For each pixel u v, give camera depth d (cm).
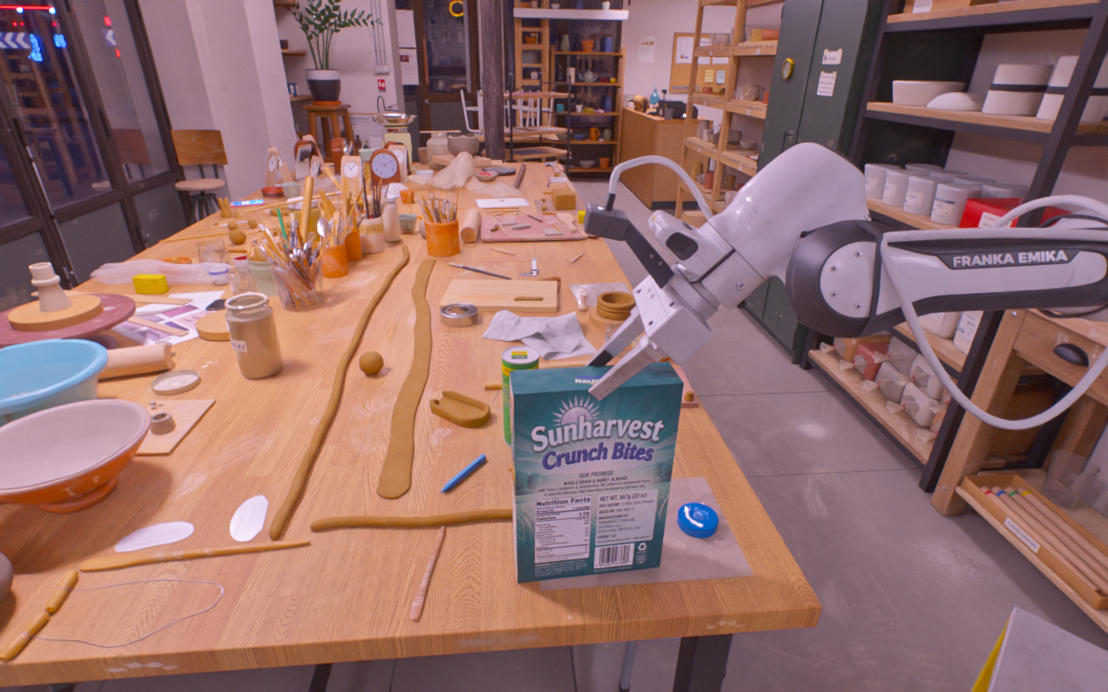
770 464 228.8
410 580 77.5
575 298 171.0
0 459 86.8
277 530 83.5
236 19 423.3
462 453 102.7
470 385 124.3
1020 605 170.3
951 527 198.8
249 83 442.4
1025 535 172.6
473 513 87.2
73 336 122.3
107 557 79.5
